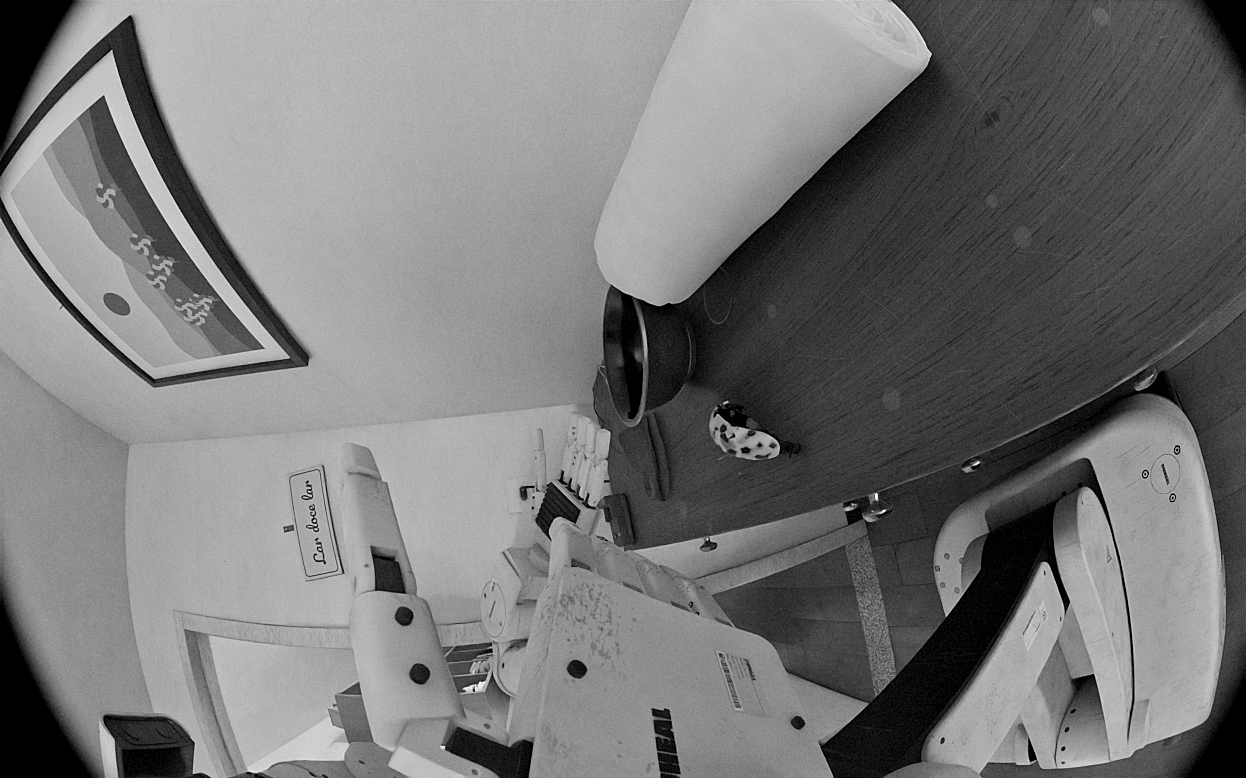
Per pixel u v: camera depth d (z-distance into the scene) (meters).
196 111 0.182
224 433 0.767
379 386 0.782
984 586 0.324
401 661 0.059
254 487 0.777
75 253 0.152
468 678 1.752
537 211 0.486
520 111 0.353
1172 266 0.057
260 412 0.732
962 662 0.232
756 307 0.350
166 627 0.477
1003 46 0.102
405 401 0.875
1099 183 0.083
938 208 0.171
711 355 0.437
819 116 0.163
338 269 0.464
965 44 0.121
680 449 0.540
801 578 1.504
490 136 0.370
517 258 0.556
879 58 0.123
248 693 0.930
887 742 0.199
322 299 0.502
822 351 0.277
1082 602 0.231
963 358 0.171
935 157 0.164
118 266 0.232
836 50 0.126
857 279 0.237
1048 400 0.125
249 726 0.807
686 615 0.117
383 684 0.053
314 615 0.707
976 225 0.151
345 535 0.092
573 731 0.060
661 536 0.644
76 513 0.296
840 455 0.266
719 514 0.448
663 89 0.203
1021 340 0.137
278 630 0.646
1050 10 0.067
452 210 0.445
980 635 0.248
